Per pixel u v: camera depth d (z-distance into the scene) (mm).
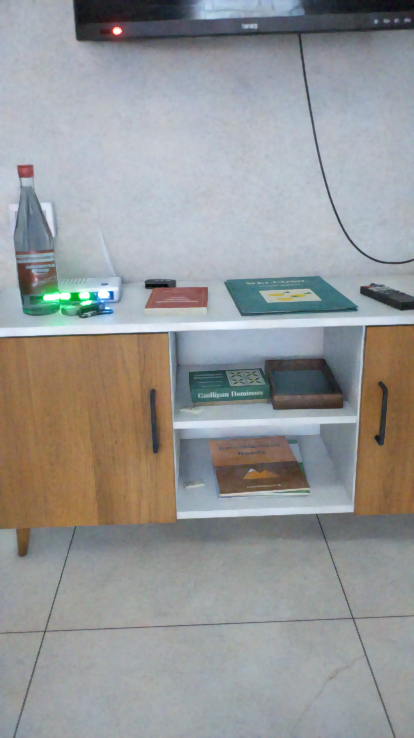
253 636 1209
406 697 1069
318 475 1528
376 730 1011
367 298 1377
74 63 1434
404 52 1450
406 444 1332
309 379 1519
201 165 1517
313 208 1560
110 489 1343
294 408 1366
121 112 1472
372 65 1457
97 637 1216
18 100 1456
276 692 1085
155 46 1428
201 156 1511
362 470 1349
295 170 1529
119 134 1488
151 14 1308
